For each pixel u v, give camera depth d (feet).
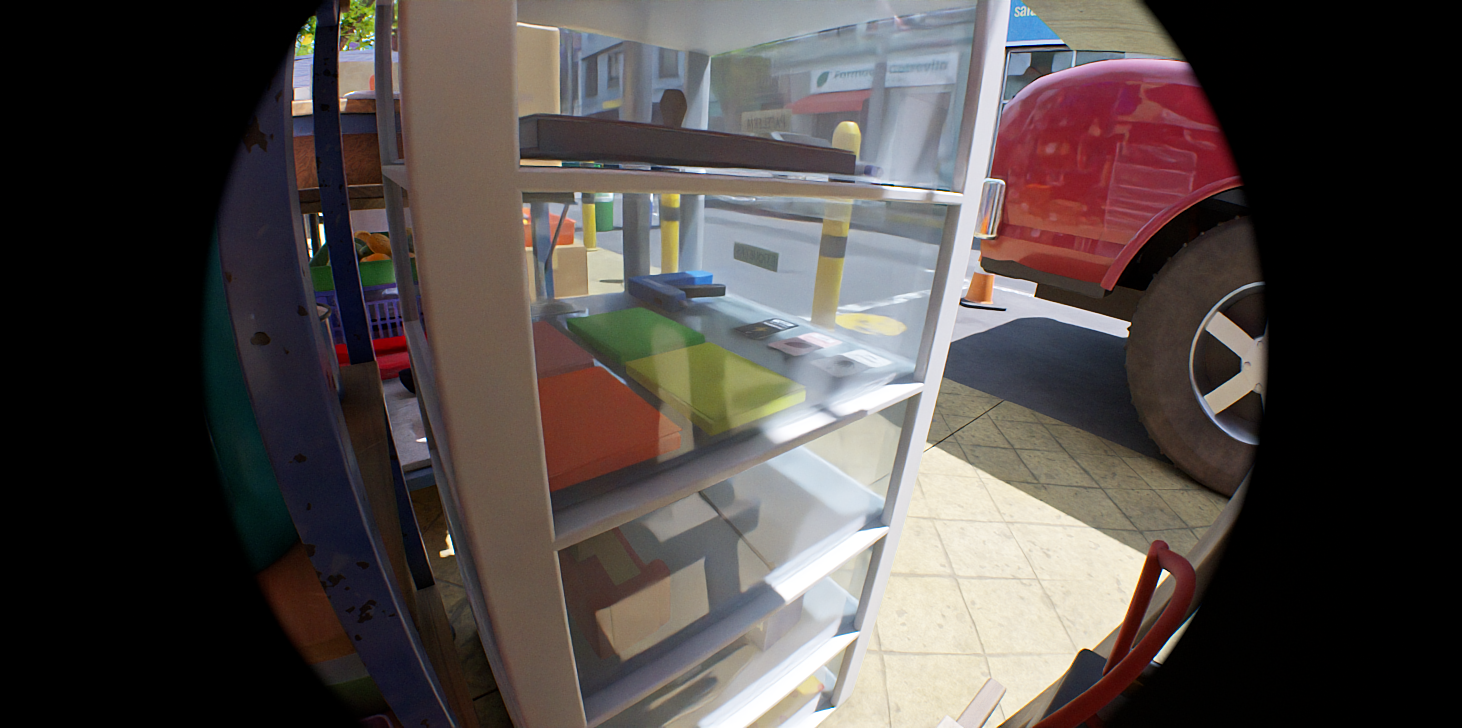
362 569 0.502
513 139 0.470
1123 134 3.337
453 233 0.462
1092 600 2.354
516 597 0.647
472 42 0.414
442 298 0.474
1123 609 2.268
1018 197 4.239
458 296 0.484
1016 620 2.259
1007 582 2.512
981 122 1.058
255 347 0.378
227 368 0.564
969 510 3.126
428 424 1.636
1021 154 4.128
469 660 1.894
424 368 1.165
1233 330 3.033
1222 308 3.115
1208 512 3.019
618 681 0.937
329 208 1.262
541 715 0.752
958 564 2.649
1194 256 3.166
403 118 0.404
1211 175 2.870
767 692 1.404
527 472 0.601
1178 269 3.281
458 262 0.474
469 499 0.559
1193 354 3.285
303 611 0.587
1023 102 4.060
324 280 3.075
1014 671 1.976
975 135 1.057
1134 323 3.653
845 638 1.607
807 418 1.052
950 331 1.284
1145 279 5.088
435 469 1.565
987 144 1.107
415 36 0.382
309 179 1.748
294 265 0.385
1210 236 3.054
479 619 1.558
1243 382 2.996
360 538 0.492
